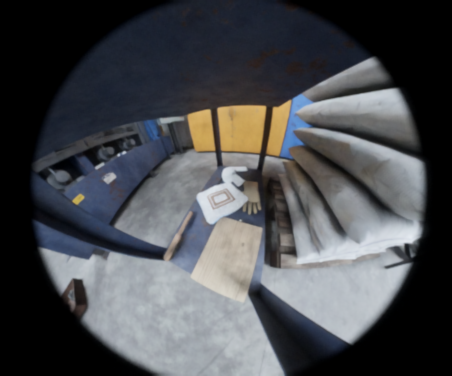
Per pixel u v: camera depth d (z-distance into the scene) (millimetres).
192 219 416
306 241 253
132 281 226
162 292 238
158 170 1467
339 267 214
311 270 280
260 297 150
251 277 212
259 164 737
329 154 185
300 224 320
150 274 299
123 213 649
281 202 580
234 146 1643
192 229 374
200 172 1211
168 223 607
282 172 1126
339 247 118
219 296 264
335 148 148
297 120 928
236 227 363
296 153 419
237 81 64
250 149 1597
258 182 624
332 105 110
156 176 1270
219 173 745
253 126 1258
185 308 198
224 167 828
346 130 116
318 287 193
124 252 109
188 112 208
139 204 768
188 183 1022
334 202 153
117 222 545
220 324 151
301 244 264
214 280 211
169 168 1460
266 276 326
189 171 1267
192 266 249
